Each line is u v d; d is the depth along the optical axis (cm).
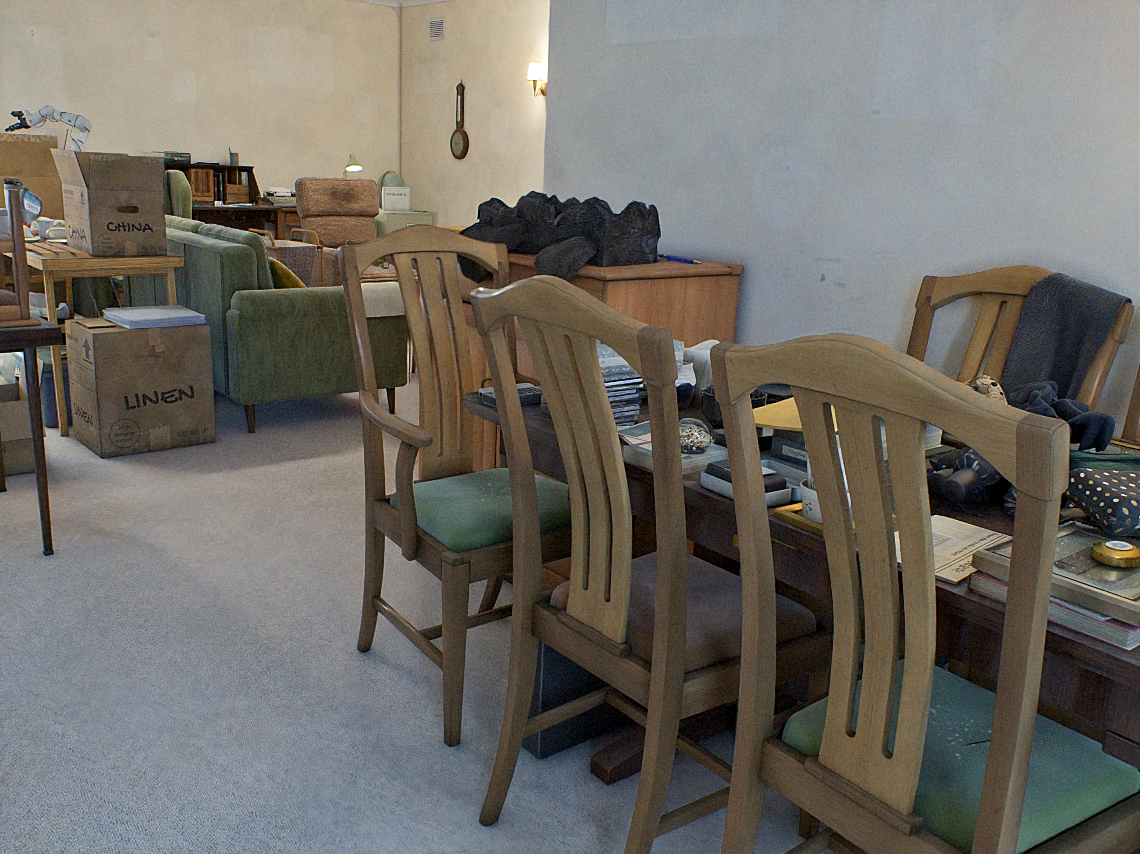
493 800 192.7
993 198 221.6
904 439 108.4
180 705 228.8
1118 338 195.9
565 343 152.8
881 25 236.4
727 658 170.2
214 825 189.2
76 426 419.9
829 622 185.4
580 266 252.4
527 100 782.8
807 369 114.5
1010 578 104.7
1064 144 208.7
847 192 249.3
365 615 250.7
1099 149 203.7
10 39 715.8
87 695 231.0
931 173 231.8
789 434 163.9
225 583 293.1
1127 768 138.6
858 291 250.6
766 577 139.0
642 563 198.2
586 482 167.9
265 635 263.3
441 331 245.4
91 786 198.8
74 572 295.4
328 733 220.8
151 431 410.2
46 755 208.0
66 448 411.4
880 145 240.7
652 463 161.2
